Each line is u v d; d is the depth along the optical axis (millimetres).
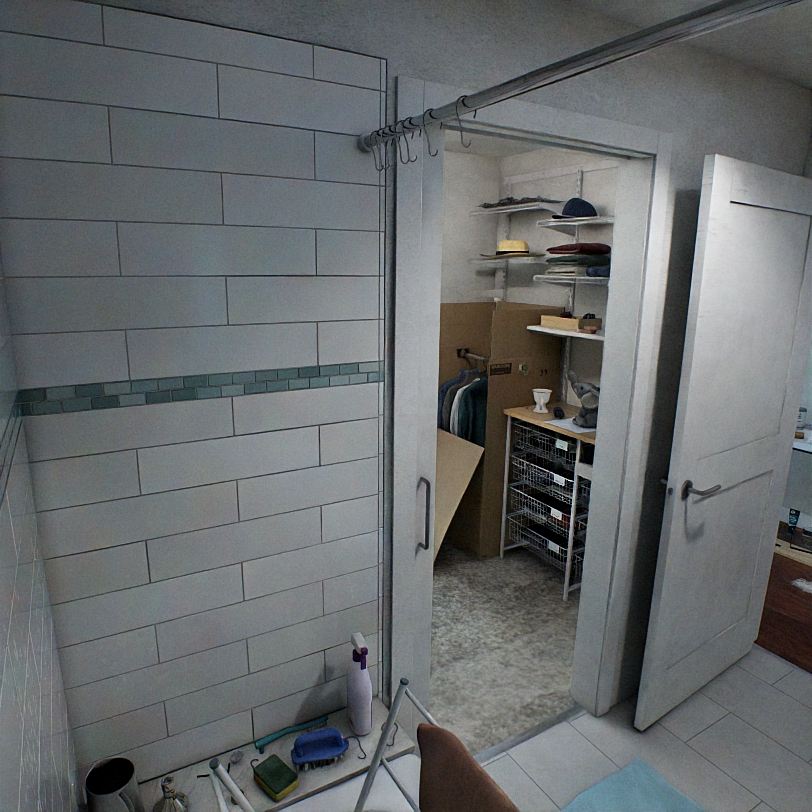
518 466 3465
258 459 1330
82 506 1158
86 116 1027
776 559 3504
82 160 1039
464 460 3396
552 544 3110
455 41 1373
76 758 1238
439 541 3301
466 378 3699
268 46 1158
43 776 701
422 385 1578
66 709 1179
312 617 1490
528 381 3367
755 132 2030
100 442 1152
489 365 3196
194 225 1159
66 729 1113
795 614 2930
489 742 2123
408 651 1673
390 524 1565
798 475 3899
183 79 1094
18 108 974
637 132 1716
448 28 1357
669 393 2071
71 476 1137
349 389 1411
